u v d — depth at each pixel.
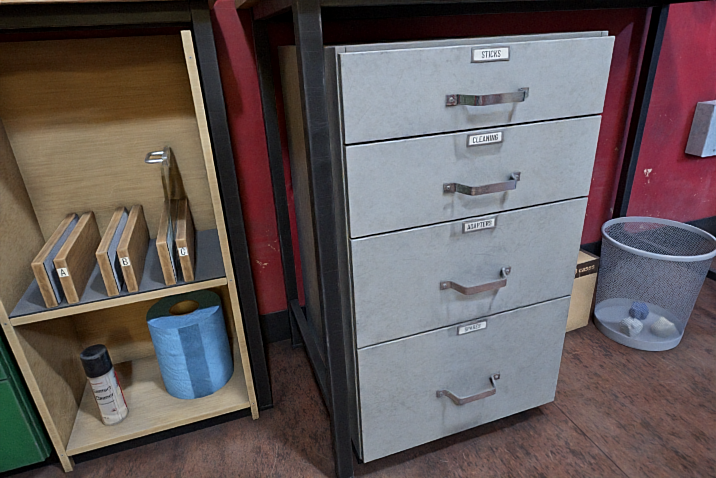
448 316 0.780
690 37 1.379
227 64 0.995
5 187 0.857
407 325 0.758
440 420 0.873
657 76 1.393
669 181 1.583
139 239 0.936
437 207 0.690
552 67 0.664
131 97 0.950
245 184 1.106
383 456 0.859
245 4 0.852
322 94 0.586
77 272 0.832
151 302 1.129
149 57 0.933
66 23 0.677
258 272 1.204
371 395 0.790
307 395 1.098
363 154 0.619
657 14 1.255
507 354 0.865
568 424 0.981
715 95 1.502
